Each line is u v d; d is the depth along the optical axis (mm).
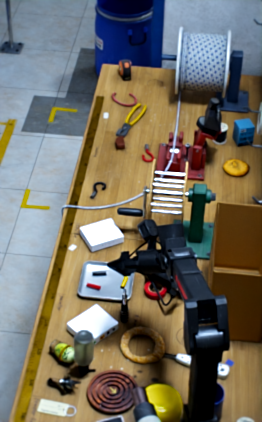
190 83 2905
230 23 3110
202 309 1669
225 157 2785
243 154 2800
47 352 2127
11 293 3483
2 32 5194
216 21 3111
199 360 1673
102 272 2331
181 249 1870
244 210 2224
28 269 3594
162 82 3138
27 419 1970
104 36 4493
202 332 1660
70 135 4364
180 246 1917
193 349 1654
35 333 2175
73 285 2312
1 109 4536
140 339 2168
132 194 2624
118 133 2857
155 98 3052
